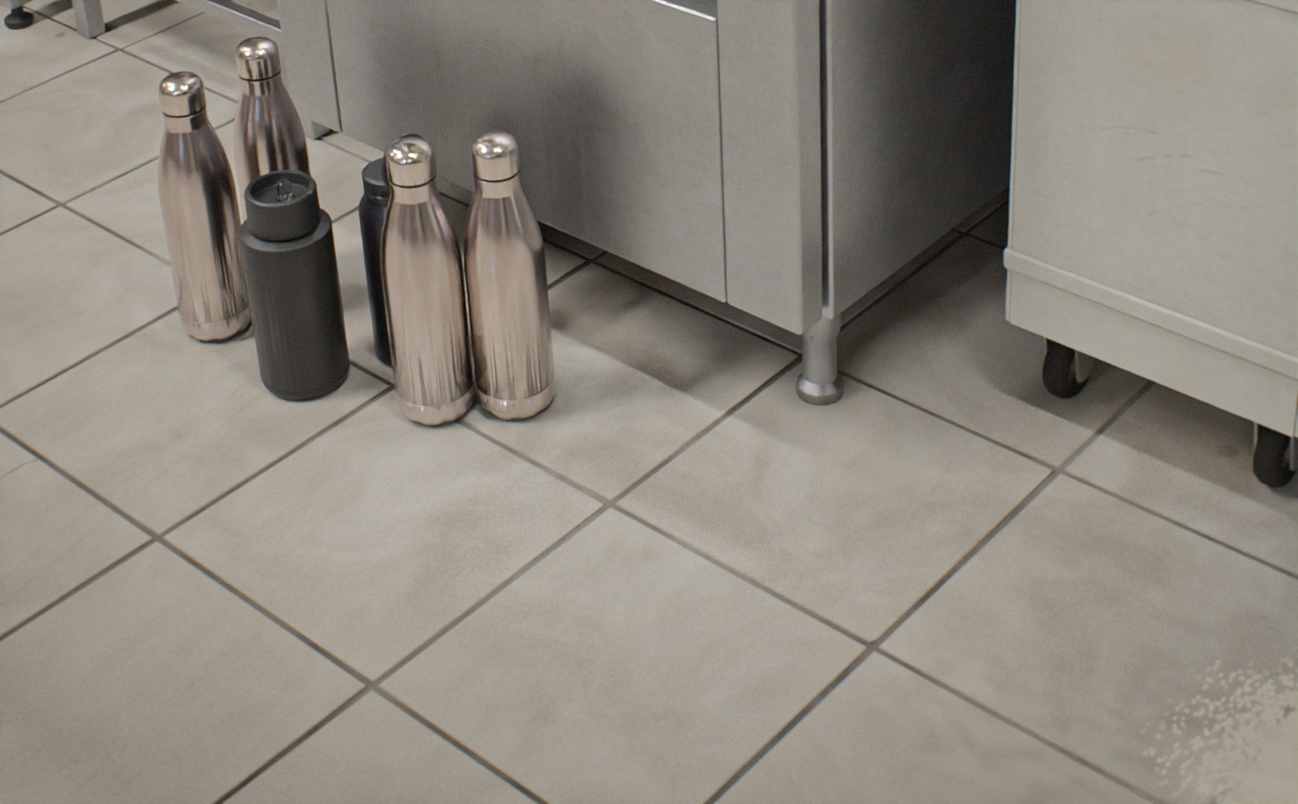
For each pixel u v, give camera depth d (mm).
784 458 1960
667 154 1925
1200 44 1713
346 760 1642
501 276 1956
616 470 1958
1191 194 1773
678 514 1894
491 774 1621
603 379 2092
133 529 1917
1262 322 1769
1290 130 1683
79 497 1965
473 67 2082
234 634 1781
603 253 2313
